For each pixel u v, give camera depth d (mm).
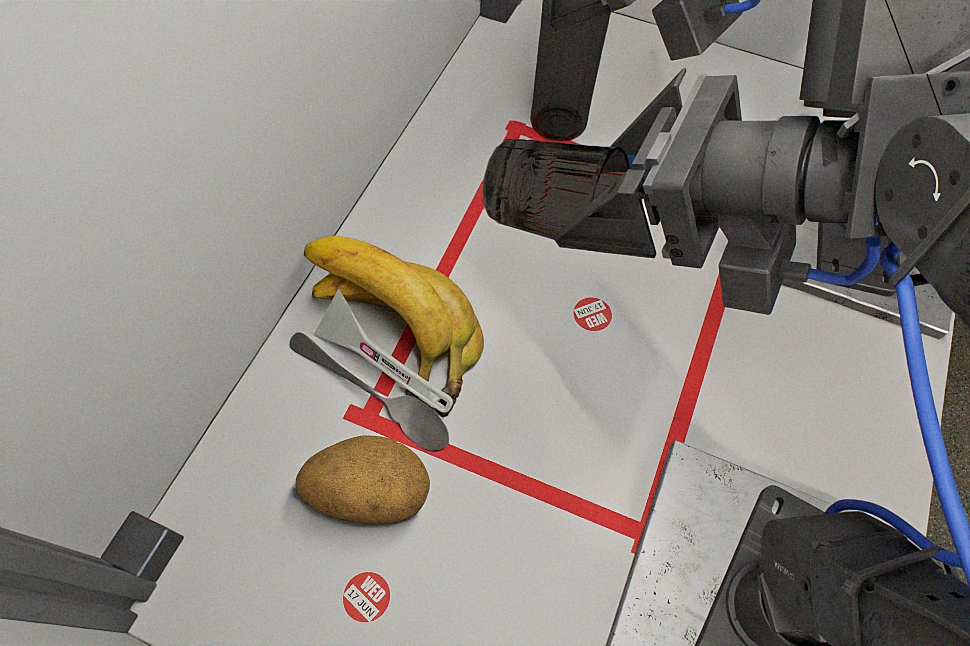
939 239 281
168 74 405
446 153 756
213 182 483
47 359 399
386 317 660
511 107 790
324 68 565
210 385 584
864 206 328
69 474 456
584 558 558
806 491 586
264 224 568
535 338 651
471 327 601
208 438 602
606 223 442
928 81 309
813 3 347
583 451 600
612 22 859
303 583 547
